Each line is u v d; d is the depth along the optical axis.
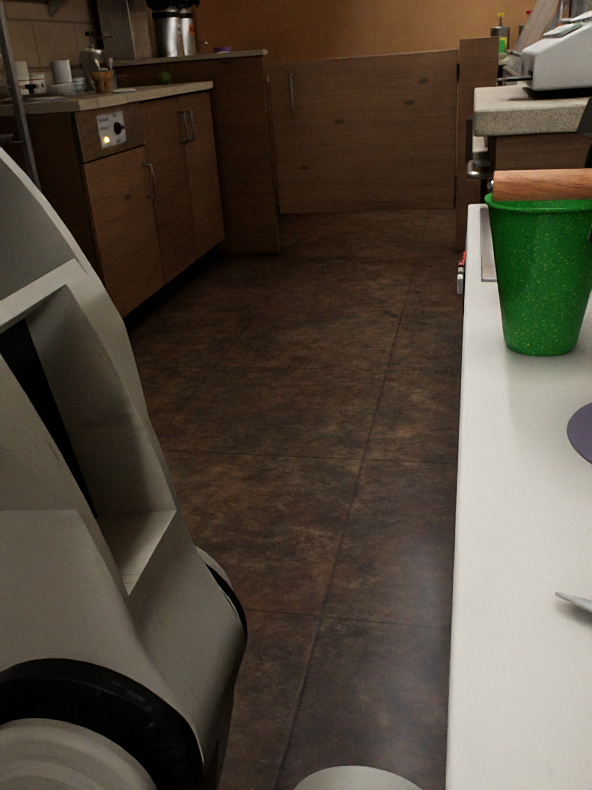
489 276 0.685
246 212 4.021
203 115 3.697
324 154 3.824
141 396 0.458
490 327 0.574
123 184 2.864
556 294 0.486
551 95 1.120
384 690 1.253
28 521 0.377
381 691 1.251
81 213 2.644
